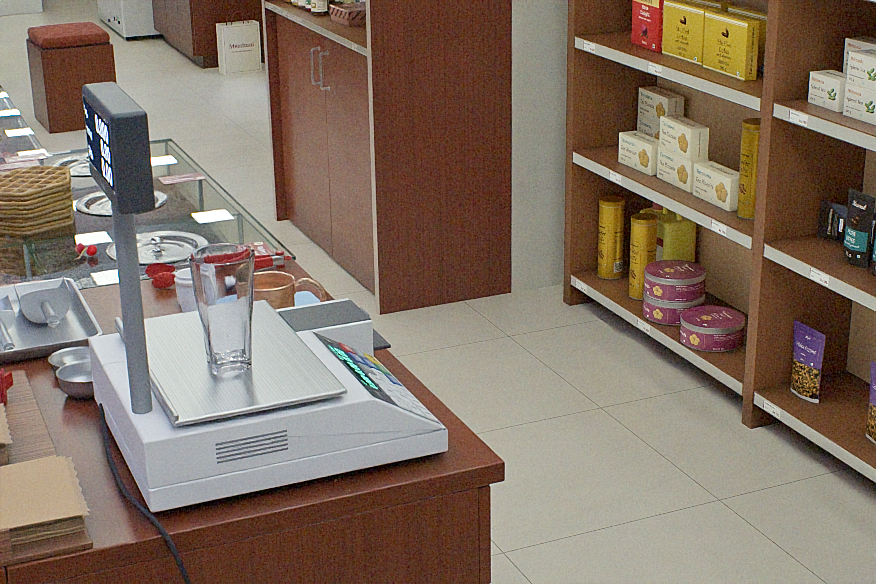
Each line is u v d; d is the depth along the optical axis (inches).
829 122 134.93
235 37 337.41
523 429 156.54
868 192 150.39
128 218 65.02
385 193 184.42
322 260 211.06
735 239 152.68
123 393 70.64
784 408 149.43
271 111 223.27
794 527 135.54
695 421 157.68
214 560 67.41
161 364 72.36
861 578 126.86
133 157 61.07
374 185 183.55
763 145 145.35
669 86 183.39
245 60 340.32
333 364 73.64
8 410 78.28
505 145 189.20
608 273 187.09
